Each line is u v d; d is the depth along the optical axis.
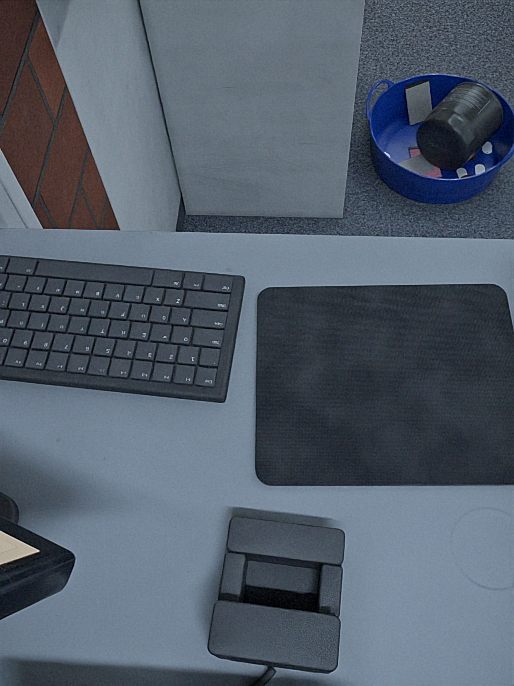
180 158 1.788
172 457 0.559
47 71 0.939
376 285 0.625
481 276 0.630
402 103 2.093
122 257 0.658
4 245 0.671
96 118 1.153
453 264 0.637
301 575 0.499
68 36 1.009
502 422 0.557
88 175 1.127
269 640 0.434
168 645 0.492
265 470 0.547
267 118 1.645
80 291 0.618
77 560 0.523
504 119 1.987
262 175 1.827
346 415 0.566
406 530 0.523
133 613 0.503
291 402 0.574
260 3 1.372
